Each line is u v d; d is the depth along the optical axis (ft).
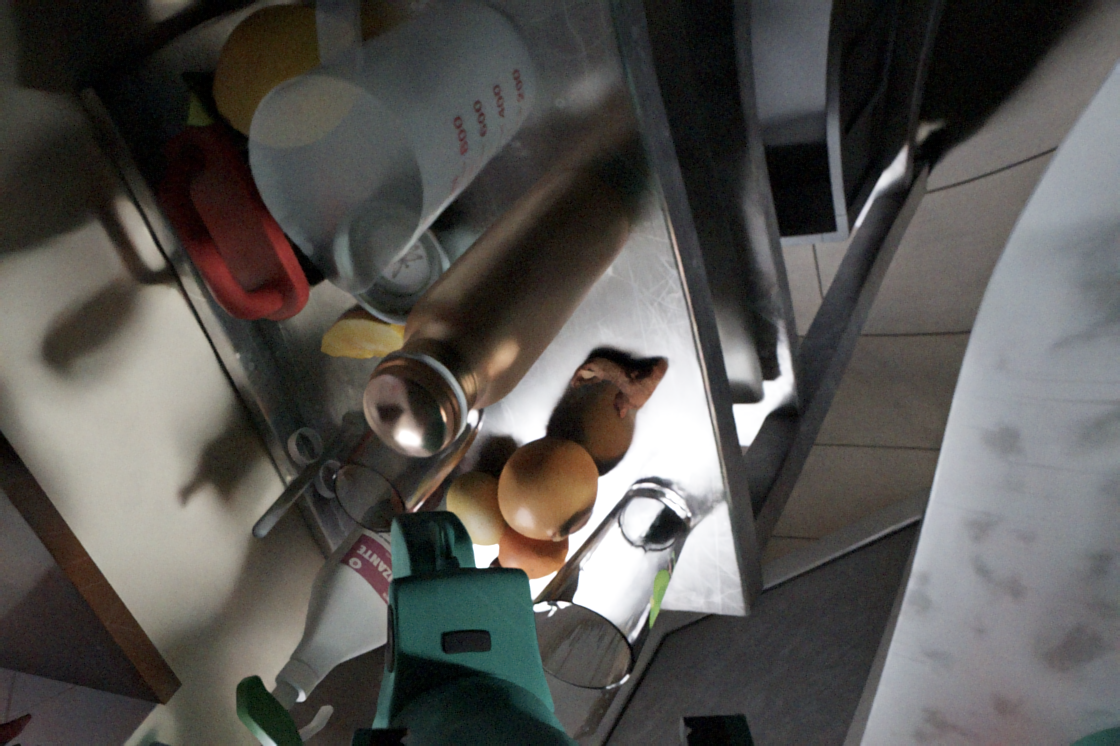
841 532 4.939
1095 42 3.354
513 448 2.534
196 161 2.170
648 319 2.033
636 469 2.363
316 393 2.792
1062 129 3.473
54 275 2.305
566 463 2.271
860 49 2.934
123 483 2.566
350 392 2.712
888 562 4.404
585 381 2.201
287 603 3.109
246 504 2.905
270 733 2.639
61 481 2.428
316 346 2.649
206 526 2.804
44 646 2.939
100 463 2.503
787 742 4.125
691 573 2.517
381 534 2.845
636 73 1.654
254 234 2.299
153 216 2.420
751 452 2.725
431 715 1.334
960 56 3.450
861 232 3.346
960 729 2.523
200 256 2.242
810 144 3.446
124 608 2.591
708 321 2.031
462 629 1.400
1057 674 2.197
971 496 2.007
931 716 2.557
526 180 1.934
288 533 3.058
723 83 2.148
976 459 1.935
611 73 1.652
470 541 1.561
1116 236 1.565
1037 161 3.537
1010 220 3.668
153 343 2.558
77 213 2.313
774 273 2.457
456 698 1.337
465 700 1.329
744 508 2.358
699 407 2.129
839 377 2.963
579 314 2.121
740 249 2.461
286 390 2.831
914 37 3.150
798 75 3.308
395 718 1.414
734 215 2.394
